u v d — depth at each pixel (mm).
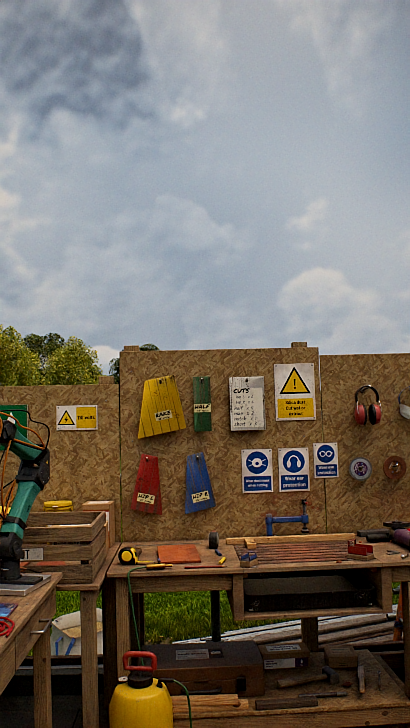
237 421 2952
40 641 1979
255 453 2969
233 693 2412
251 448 2974
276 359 3022
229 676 2418
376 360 3040
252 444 2976
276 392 3003
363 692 2343
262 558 2469
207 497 2902
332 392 3016
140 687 2077
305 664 2698
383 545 2643
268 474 2961
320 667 2687
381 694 2387
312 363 3024
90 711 2090
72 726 2681
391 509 2969
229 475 2957
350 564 2326
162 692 2080
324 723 2295
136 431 2962
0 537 1909
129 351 3000
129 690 2073
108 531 2765
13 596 1806
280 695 2418
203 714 2278
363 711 2305
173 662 2472
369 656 2791
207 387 2958
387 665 2712
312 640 2904
